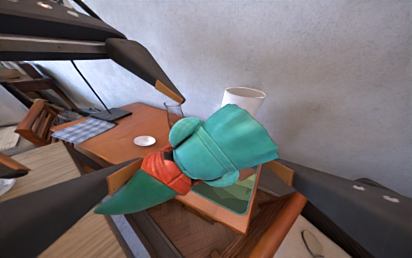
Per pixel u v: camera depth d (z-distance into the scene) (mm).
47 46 81
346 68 299
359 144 415
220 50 388
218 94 511
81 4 114
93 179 55
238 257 443
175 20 381
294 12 271
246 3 292
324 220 502
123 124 584
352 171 504
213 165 67
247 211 310
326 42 282
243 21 317
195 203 315
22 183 355
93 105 1259
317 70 324
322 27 269
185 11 354
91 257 247
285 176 72
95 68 759
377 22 237
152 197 64
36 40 76
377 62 272
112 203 64
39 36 78
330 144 460
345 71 303
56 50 86
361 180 388
